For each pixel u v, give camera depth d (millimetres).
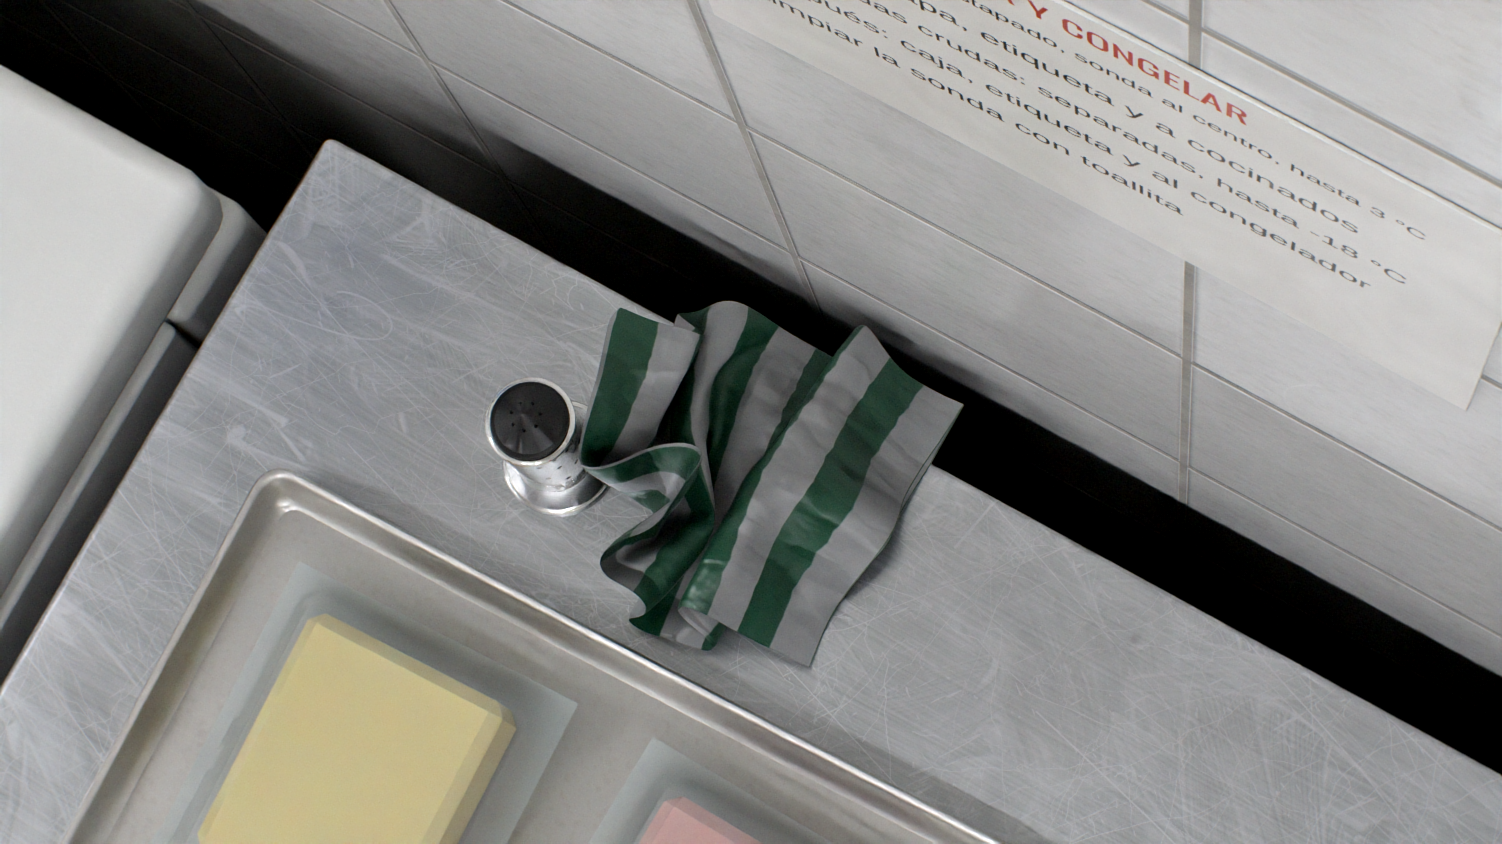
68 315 1605
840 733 1522
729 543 1500
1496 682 1582
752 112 1324
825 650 1530
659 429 1555
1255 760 1498
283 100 1945
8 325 1608
